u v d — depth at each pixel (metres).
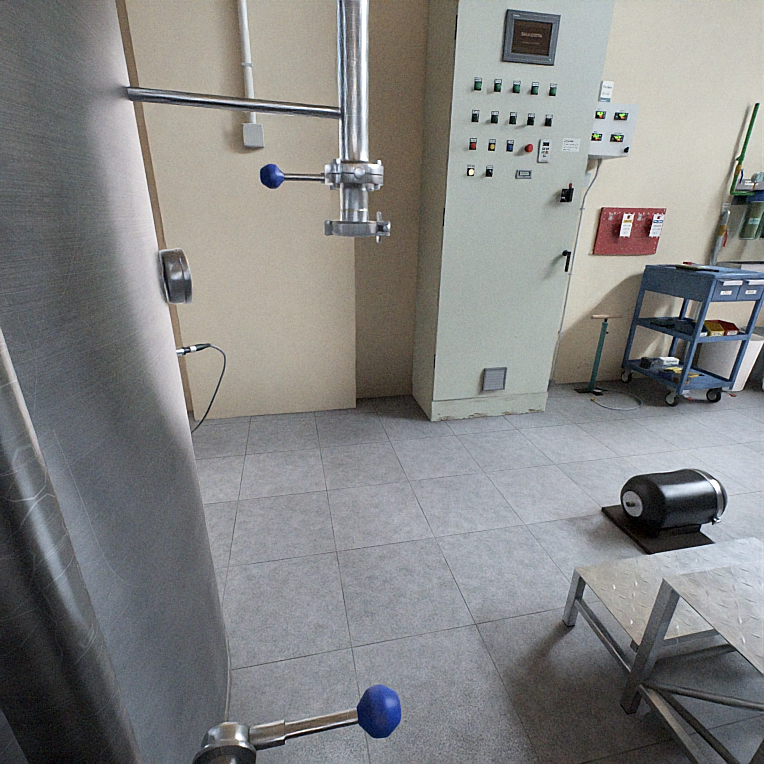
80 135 0.339
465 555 1.636
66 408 0.330
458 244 2.298
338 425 2.623
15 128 0.279
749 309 3.436
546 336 2.623
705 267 2.895
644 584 1.238
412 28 2.269
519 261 2.405
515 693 1.166
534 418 2.747
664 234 3.029
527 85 2.077
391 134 2.436
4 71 0.270
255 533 1.734
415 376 2.951
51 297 0.312
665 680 1.204
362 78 0.516
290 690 1.166
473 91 2.038
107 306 0.374
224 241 2.319
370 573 1.548
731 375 2.892
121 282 0.398
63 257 0.322
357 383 2.969
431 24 2.223
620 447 2.415
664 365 3.241
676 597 0.965
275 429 2.565
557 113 2.153
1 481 0.117
